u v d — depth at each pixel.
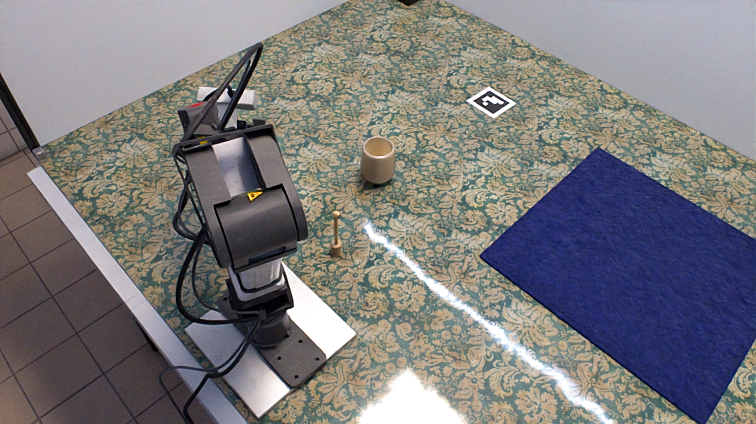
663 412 0.818
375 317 0.912
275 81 1.318
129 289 0.936
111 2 1.092
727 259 1.003
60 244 2.031
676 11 1.144
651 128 1.245
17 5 0.972
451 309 0.925
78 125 1.188
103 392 1.673
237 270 0.573
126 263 0.967
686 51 1.171
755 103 1.123
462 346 0.881
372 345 0.878
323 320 0.894
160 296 0.925
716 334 0.901
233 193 0.588
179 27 1.234
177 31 1.236
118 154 1.143
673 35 1.174
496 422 0.803
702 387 0.840
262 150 0.564
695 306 0.935
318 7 1.504
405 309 0.923
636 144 1.208
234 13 1.319
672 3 1.141
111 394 1.669
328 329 0.884
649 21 1.196
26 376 1.696
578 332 0.902
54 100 1.119
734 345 0.888
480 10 1.516
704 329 0.907
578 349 0.883
